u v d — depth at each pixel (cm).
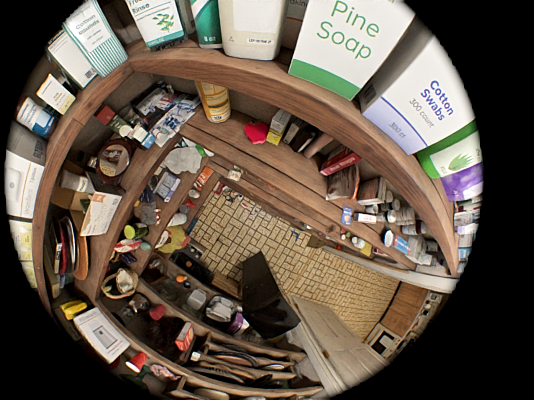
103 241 30.4
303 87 9.0
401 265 33.9
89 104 12.2
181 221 102.1
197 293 90.5
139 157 40.9
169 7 6.4
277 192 75.2
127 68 15.1
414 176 6.7
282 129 34.5
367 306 103.9
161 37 10.5
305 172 39.1
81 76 10.8
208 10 6.6
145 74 43.9
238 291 124.8
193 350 35.4
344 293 122.0
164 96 47.3
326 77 8.1
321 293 126.7
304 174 38.9
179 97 49.5
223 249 151.0
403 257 26.8
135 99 44.8
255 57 9.9
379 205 35.2
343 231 65.8
